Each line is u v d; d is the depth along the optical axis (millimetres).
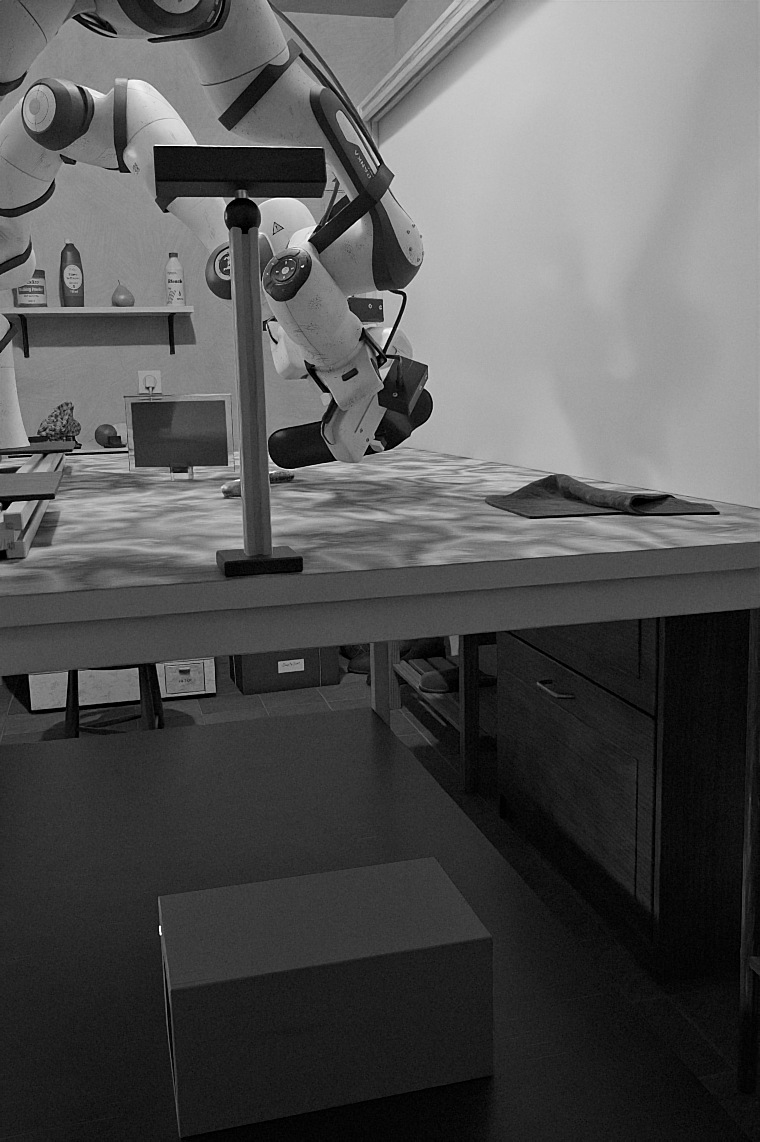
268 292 1284
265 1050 1145
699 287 1182
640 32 1267
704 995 1772
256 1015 1136
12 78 1057
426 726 3200
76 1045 1303
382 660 2593
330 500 1299
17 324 3793
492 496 1266
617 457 1397
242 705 3461
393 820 1950
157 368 3939
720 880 1799
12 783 2188
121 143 1570
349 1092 1180
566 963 1457
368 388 1343
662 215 1247
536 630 2202
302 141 1228
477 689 2625
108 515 1205
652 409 1301
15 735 3222
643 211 1289
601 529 986
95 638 771
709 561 881
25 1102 1201
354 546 923
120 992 1416
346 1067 1174
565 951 1487
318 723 2523
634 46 1282
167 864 1794
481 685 3067
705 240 1165
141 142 1560
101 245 3821
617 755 1869
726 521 1017
